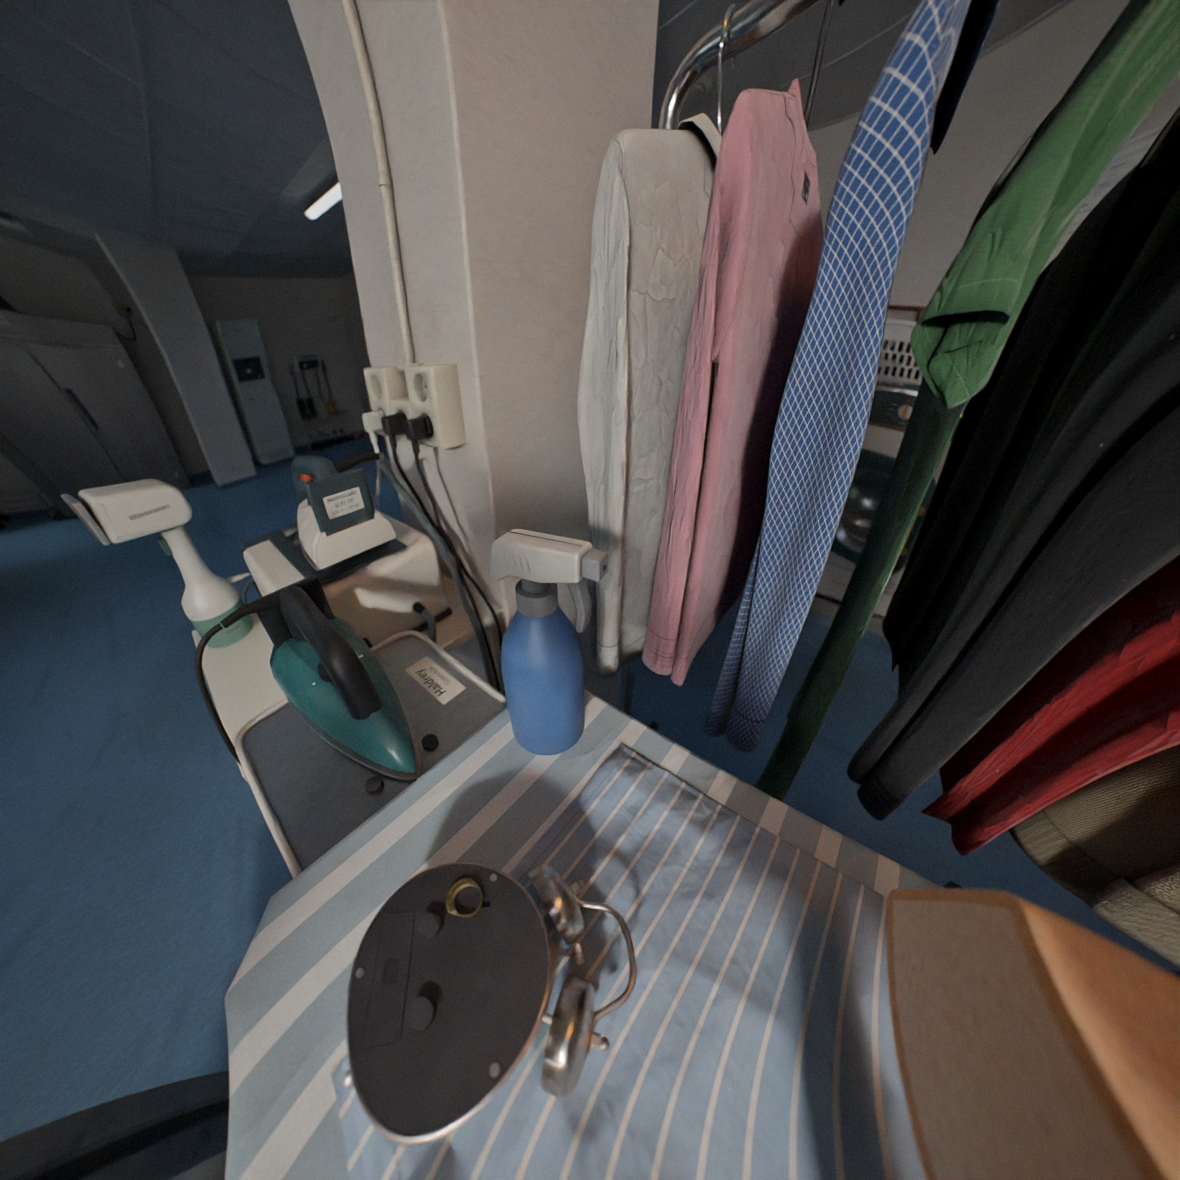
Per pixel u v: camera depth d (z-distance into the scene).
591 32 0.434
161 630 1.843
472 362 0.509
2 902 0.879
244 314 4.291
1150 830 0.266
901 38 0.177
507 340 0.532
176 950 0.784
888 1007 0.193
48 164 2.009
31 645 1.717
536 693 0.313
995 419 0.415
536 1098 0.169
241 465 4.075
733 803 0.320
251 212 2.408
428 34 0.332
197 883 0.896
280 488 3.894
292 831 0.312
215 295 3.987
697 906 0.250
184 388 3.380
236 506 3.483
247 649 0.619
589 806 0.319
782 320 0.441
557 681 0.312
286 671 0.405
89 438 3.284
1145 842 0.269
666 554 0.401
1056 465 0.222
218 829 1.023
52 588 2.207
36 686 1.481
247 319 3.944
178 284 3.072
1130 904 0.264
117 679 1.525
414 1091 0.141
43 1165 0.180
